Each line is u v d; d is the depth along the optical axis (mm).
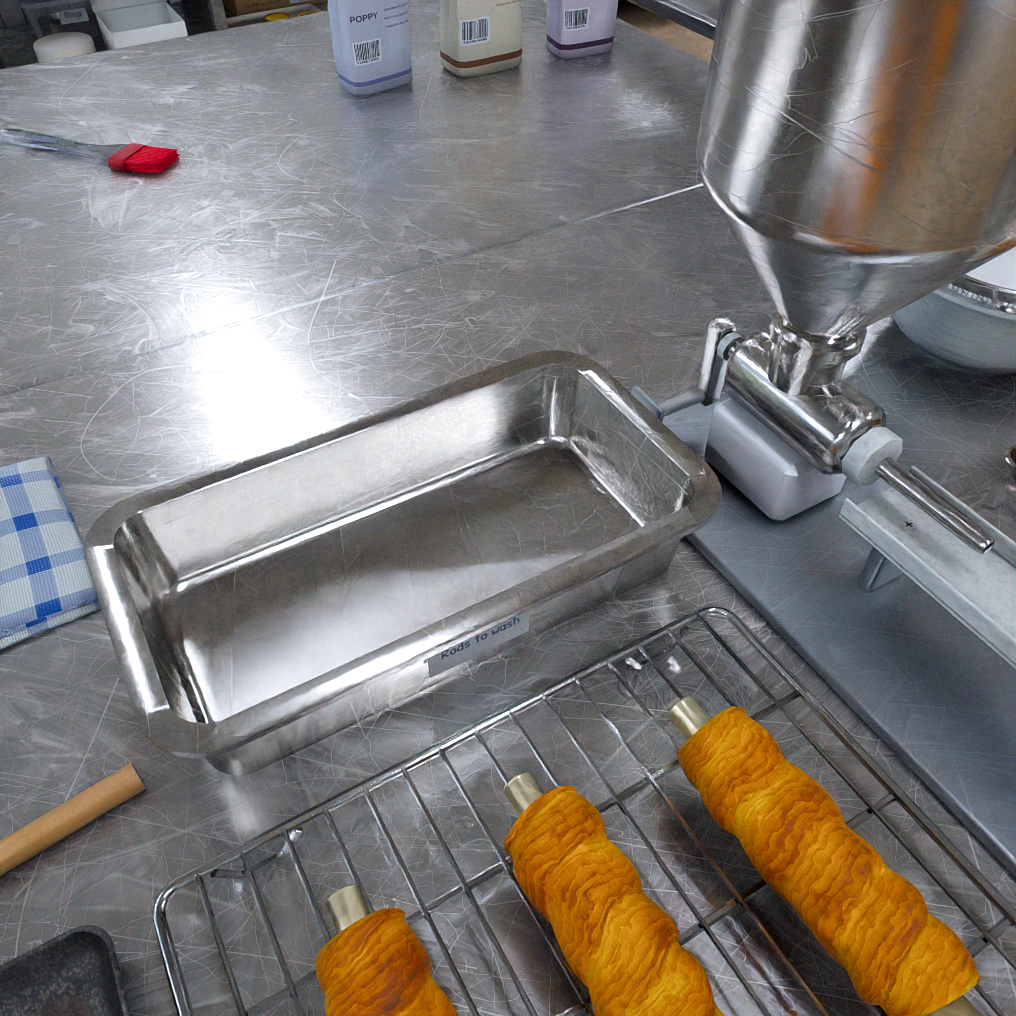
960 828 413
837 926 331
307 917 386
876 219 349
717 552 521
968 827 411
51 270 764
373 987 307
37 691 467
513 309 718
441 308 720
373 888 395
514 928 383
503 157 916
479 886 395
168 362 670
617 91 1038
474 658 464
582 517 549
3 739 448
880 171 335
